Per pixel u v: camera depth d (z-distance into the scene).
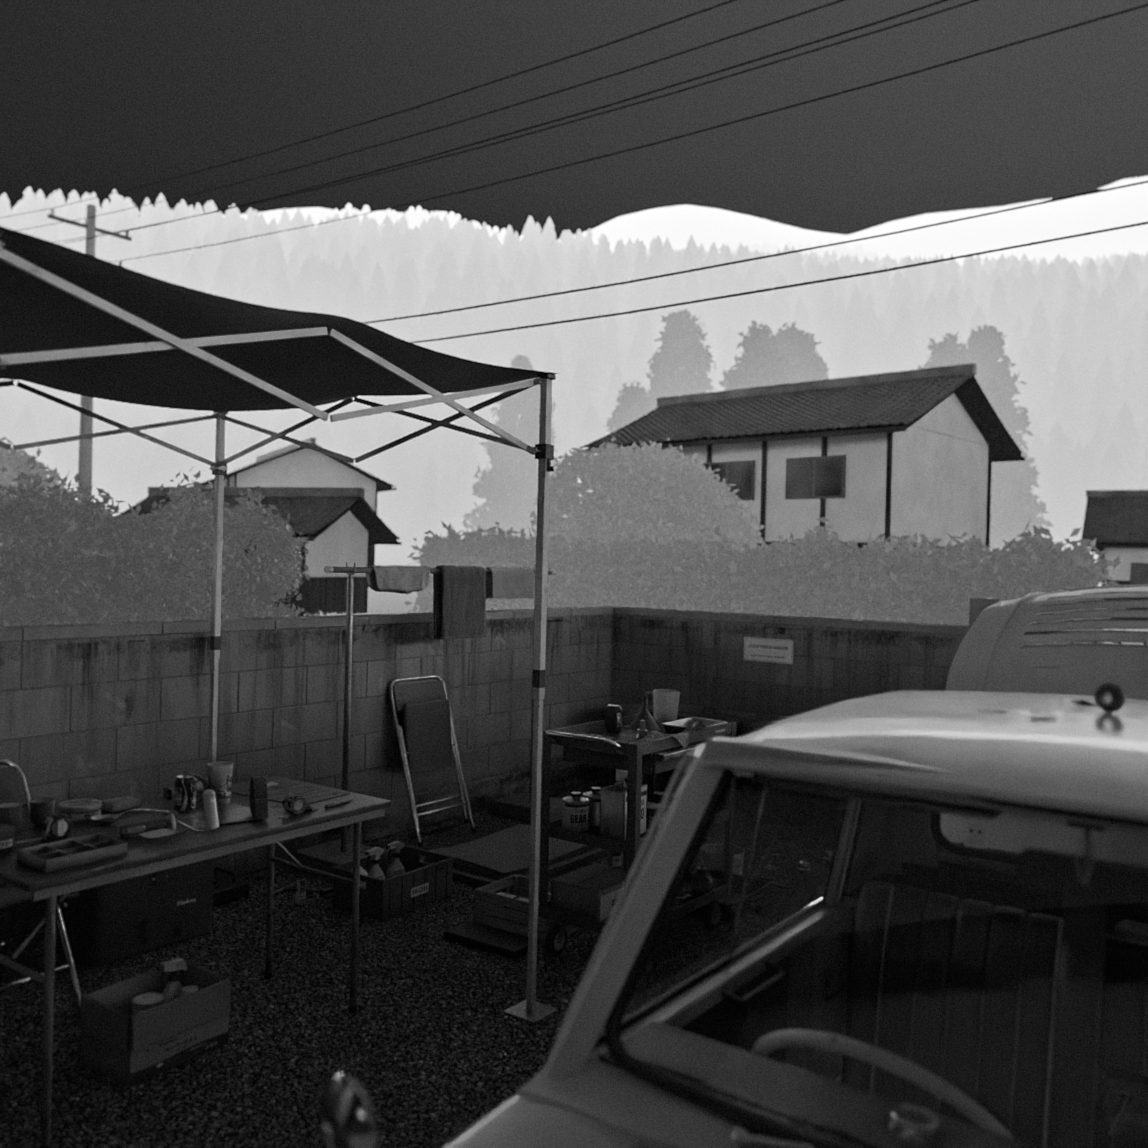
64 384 3.675
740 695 6.769
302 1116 2.821
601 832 3.861
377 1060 3.142
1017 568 11.685
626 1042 1.433
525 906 4.165
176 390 3.593
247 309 2.558
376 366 3.141
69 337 2.748
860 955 1.987
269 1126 2.760
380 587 5.172
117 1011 2.977
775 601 13.447
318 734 5.267
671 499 18.804
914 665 6.106
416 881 4.505
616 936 1.416
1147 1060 1.959
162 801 3.390
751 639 6.724
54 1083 2.968
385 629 5.619
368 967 3.853
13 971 3.742
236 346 2.911
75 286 2.226
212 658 4.557
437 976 3.789
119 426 4.141
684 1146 1.193
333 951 3.999
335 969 3.831
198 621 4.709
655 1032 1.466
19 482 7.326
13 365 3.183
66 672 4.218
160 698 4.562
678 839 1.460
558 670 6.872
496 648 6.363
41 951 3.924
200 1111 2.827
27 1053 3.131
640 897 1.433
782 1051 2.030
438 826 5.902
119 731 4.407
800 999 2.031
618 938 1.414
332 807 3.366
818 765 1.388
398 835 5.694
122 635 4.402
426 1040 3.278
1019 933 1.863
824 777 1.375
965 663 2.542
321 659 5.272
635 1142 1.216
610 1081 1.333
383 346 2.966
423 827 5.873
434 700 5.784
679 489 18.861
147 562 7.186
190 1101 2.877
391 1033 3.319
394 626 5.674
